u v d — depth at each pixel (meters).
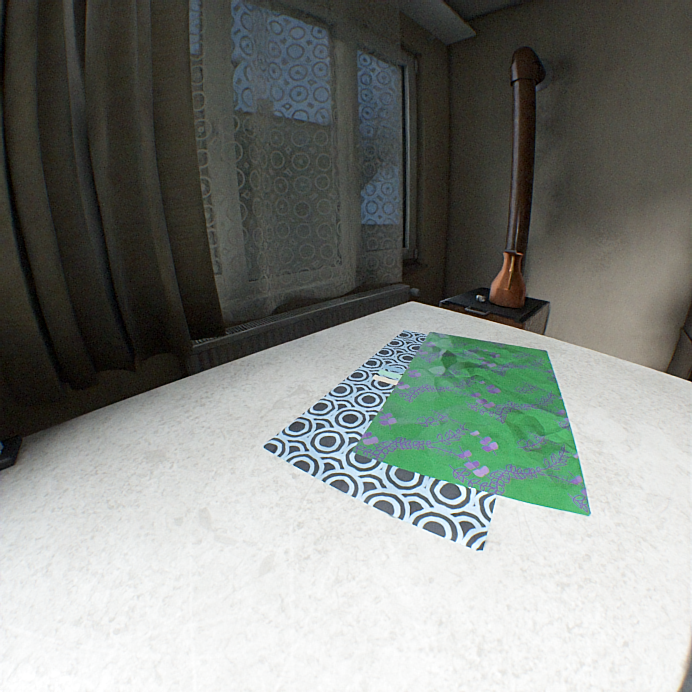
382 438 0.301
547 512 0.199
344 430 0.317
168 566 0.166
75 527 0.178
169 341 0.699
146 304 0.655
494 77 1.289
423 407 0.349
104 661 0.096
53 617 0.108
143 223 0.579
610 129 0.984
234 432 0.315
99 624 0.116
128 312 0.607
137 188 0.542
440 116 1.536
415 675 0.110
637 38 0.687
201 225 0.672
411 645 0.126
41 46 0.292
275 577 0.168
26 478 0.213
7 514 0.168
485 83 1.343
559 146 1.208
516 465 0.251
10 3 0.186
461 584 0.158
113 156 0.493
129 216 0.564
